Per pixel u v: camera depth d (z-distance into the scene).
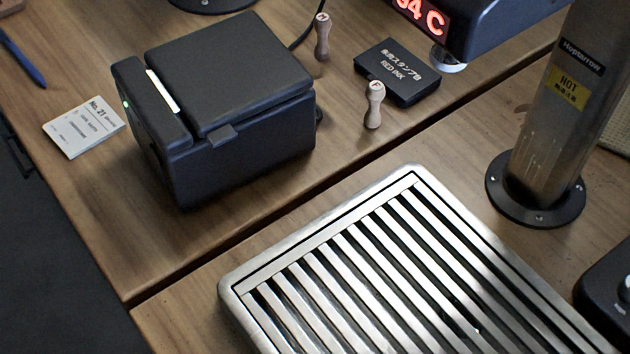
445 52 0.361
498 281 0.579
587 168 0.695
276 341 0.544
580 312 0.597
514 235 0.645
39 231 1.688
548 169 0.606
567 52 0.517
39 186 1.772
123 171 0.686
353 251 0.596
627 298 0.567
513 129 0.726
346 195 0.671
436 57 0.367
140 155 0.699
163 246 0.633
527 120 0.598
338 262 0.589
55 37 0.806
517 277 0.582
